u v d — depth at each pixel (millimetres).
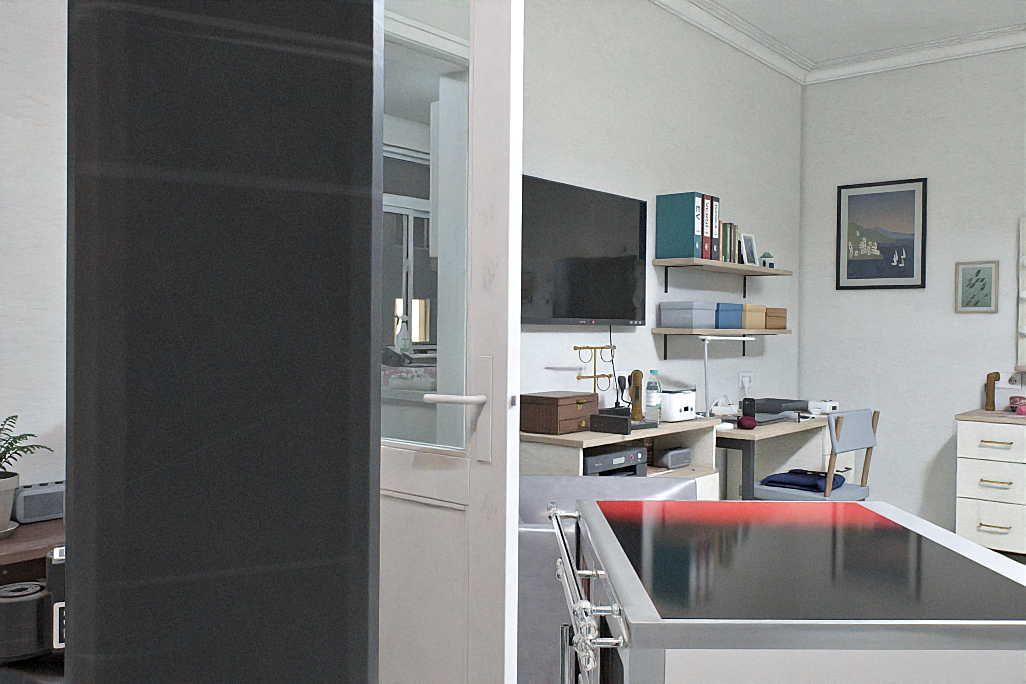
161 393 101
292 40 108
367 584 114
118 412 100
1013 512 4248
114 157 99
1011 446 4253
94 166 99
